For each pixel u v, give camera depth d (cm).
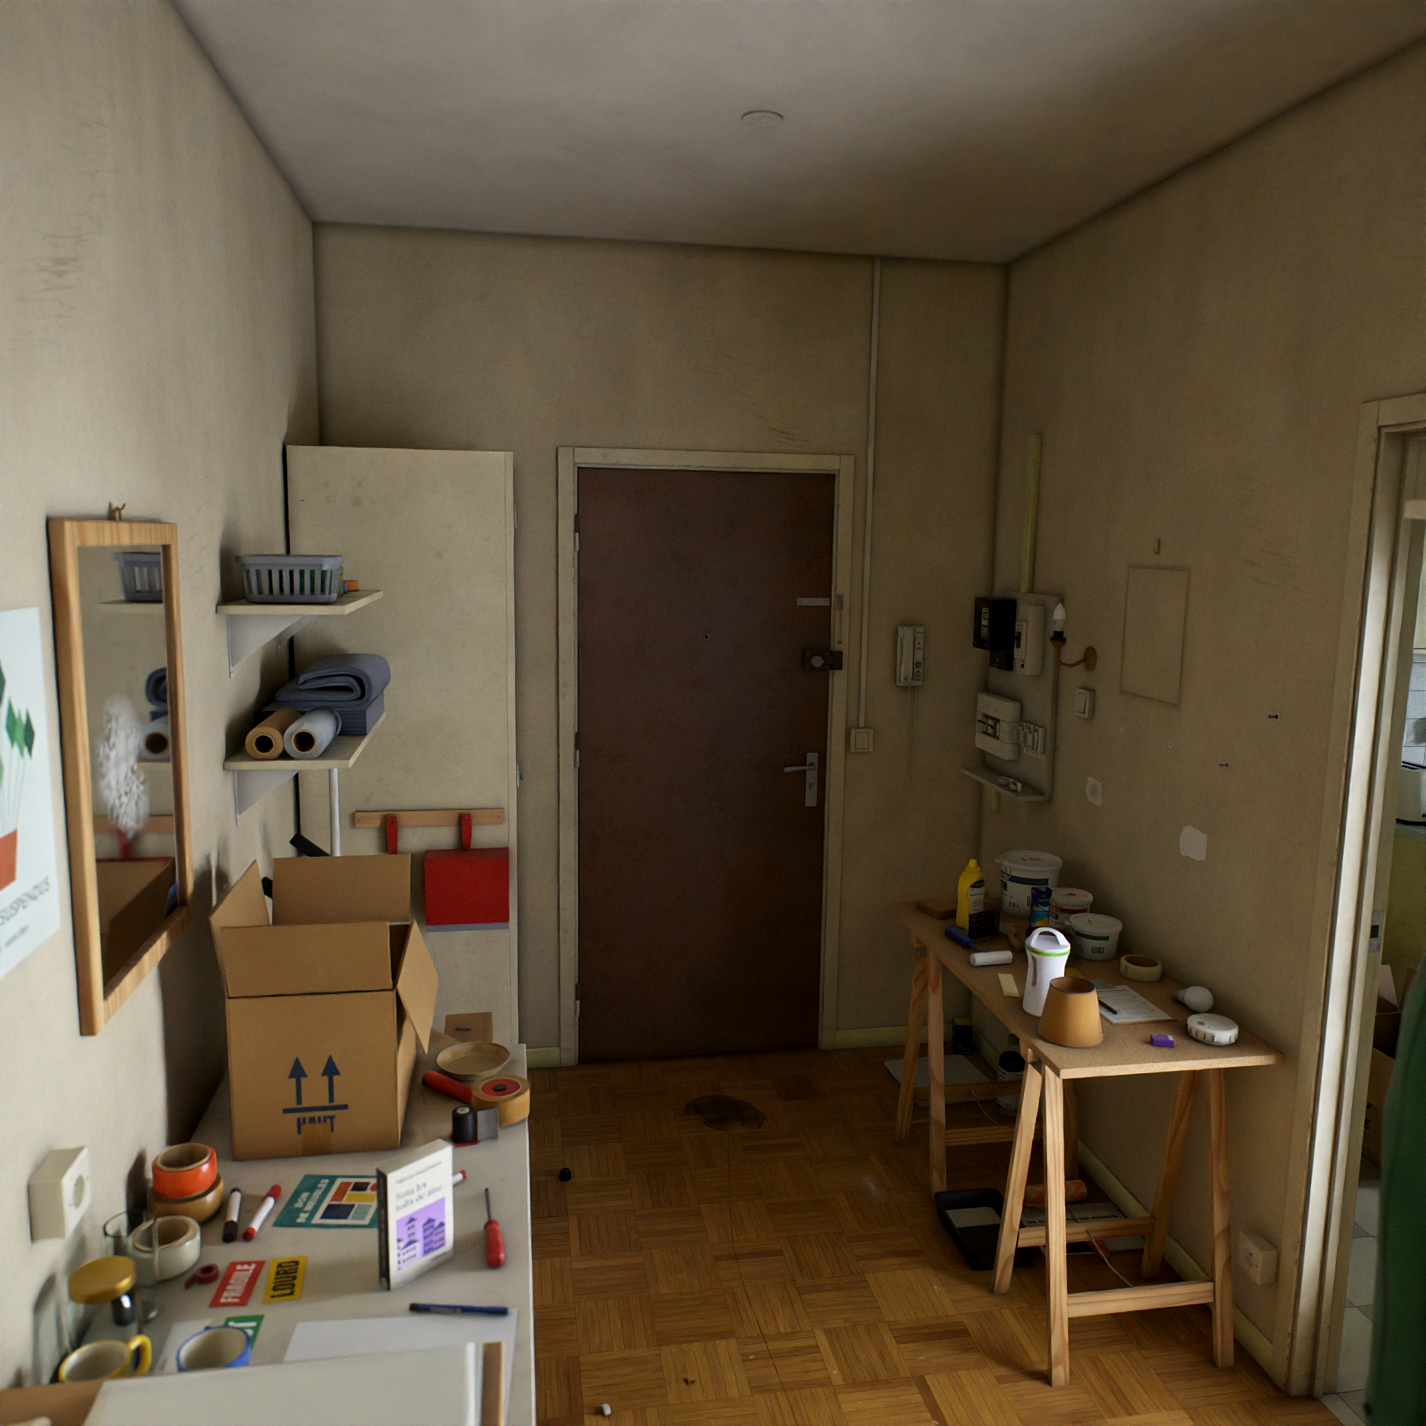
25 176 141.6
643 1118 364.2
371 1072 198.0
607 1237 302.1
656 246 365.6
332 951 191.8
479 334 360.2
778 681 393.3
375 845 316.5
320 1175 192.2
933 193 308.8
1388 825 232.8
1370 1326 272.3
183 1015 205.3
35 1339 141.4
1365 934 234.2
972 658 404.3
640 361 369.9
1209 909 277.4
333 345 353.3
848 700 398.6
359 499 302.7
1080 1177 334.4
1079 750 340.6
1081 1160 340.0
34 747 142.5
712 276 370.0
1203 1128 280.6
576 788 386.3
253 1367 126.3
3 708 134.0
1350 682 228.4
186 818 200.2
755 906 403.6
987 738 389.1
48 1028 146.2
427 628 310.5
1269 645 254.4
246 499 257.6
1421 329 211.1
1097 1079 331.8
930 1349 262.2
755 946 405.8
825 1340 264.5
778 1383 250.8
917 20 206.5
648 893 396.2
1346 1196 244.3
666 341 370.4
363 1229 177.6
